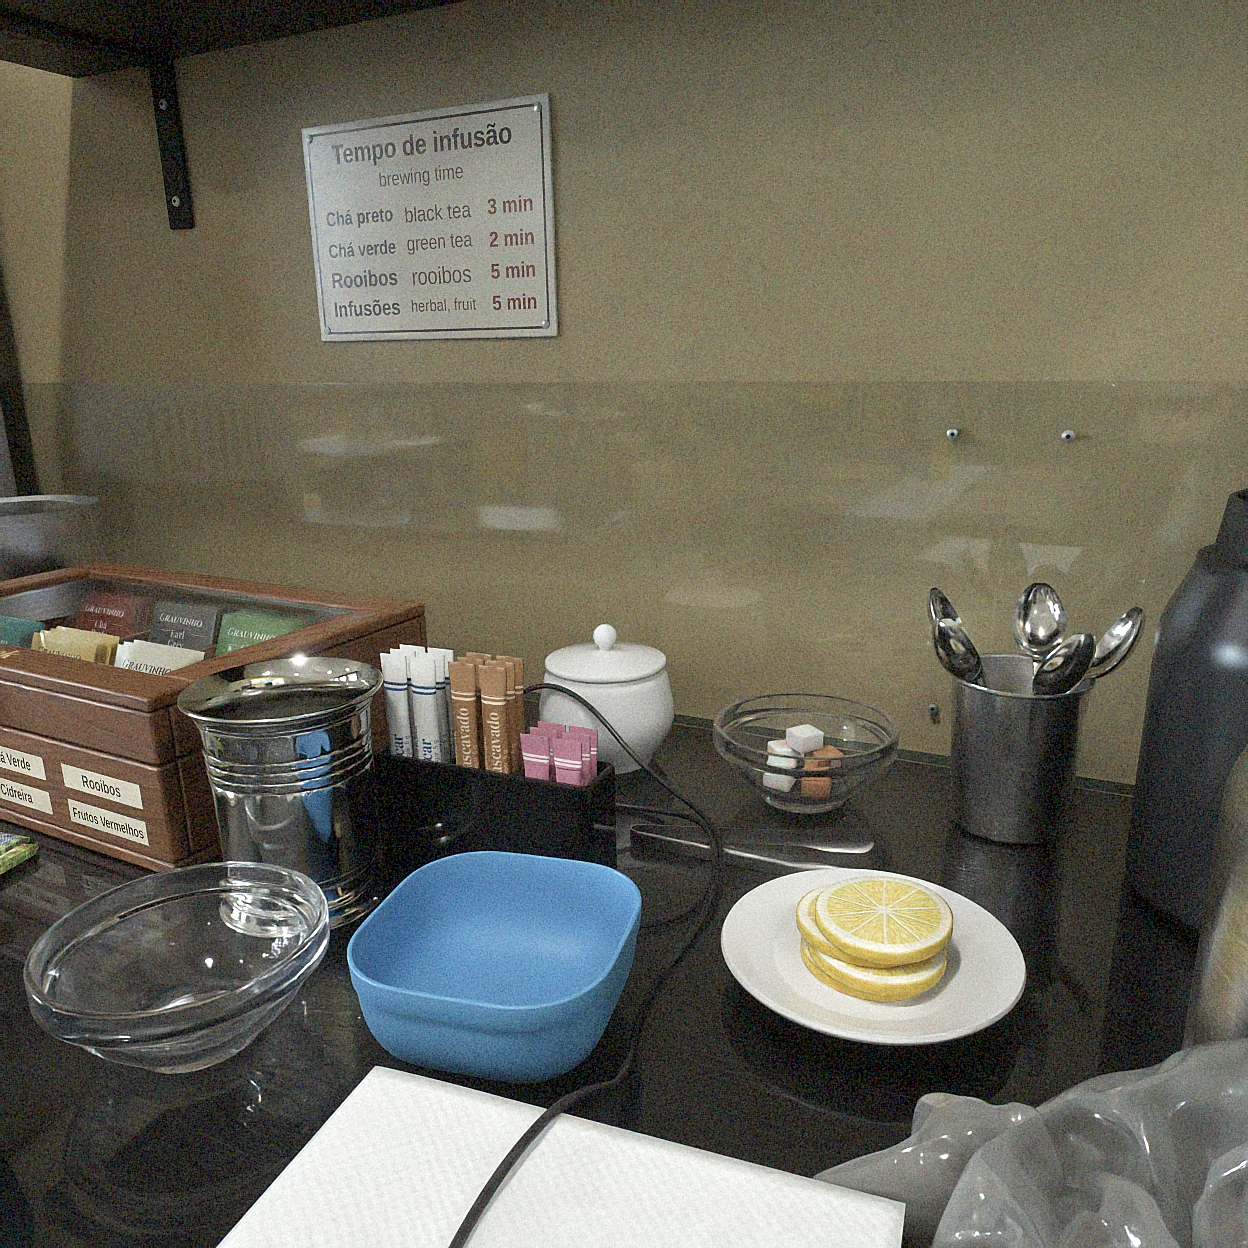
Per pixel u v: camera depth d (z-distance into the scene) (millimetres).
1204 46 490
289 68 726
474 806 479
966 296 565
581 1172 273
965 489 592
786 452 634
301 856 440
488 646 779
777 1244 250
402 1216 259
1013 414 570
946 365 579
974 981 390
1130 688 579
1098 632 579
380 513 793
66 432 935
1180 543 549
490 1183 264
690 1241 251
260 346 804
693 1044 387
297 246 763
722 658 692
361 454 787
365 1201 264
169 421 872
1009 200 544
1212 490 536
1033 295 550
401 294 727
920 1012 375
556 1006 327
